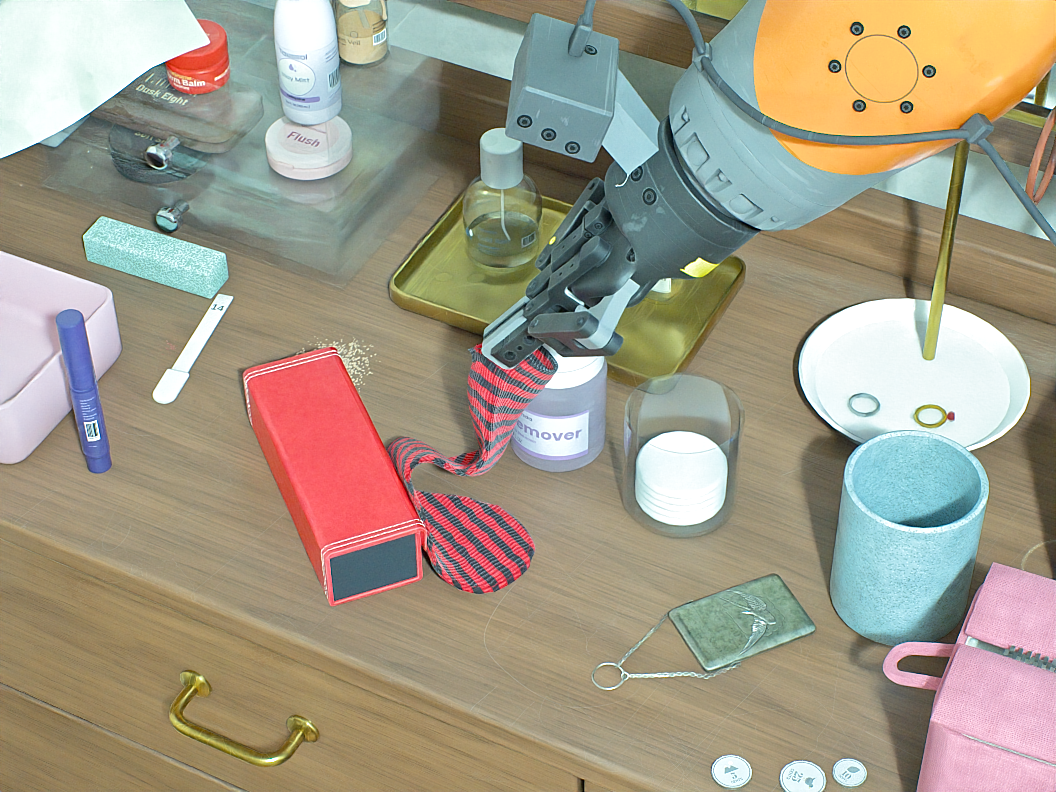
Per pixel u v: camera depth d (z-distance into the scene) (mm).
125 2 1373
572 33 1073
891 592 1167
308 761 1324
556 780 1210
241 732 1340
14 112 1390
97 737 1433
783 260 1435
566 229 1184
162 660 1329
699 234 1088
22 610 1371
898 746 1151
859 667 1189
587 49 1078
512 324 1177
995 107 998
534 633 1208
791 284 1417
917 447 1189
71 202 1483
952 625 1199
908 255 1405
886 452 1190
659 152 1085
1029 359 1365
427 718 1231
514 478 1294
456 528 1260
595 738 1156
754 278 1422
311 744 1310
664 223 1088
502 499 1281
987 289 1392
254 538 1260
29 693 1438
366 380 1355
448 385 1351
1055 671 1058
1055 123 1205
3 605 1379
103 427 1278
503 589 1231
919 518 1225
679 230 1088
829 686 1180
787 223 1073
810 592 1228
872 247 1414
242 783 1381
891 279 1420
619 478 1293
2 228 1464
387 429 1324
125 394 1347
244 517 1272
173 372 1356
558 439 1273
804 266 1430
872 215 1399
